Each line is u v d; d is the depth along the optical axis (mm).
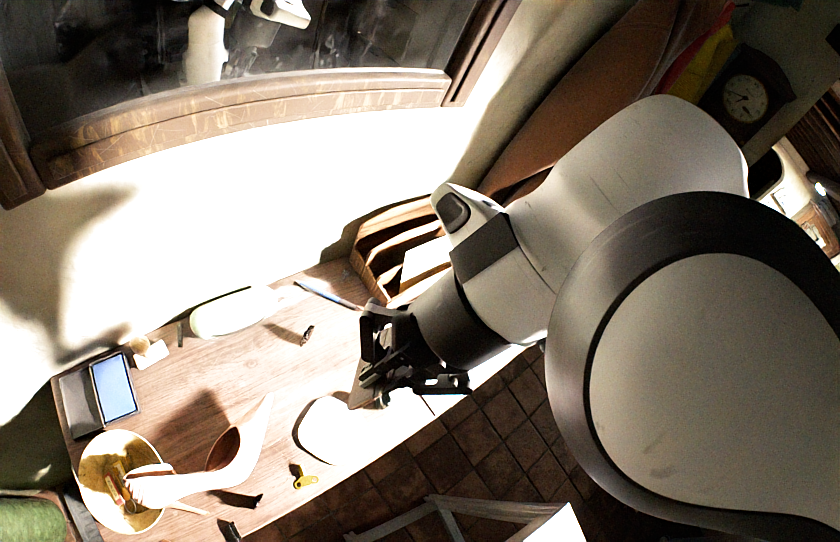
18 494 512
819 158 2522
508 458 1395
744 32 696
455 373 287
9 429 333
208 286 489
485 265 197
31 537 412
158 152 257
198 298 496
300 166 405
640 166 134
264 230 470
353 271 674
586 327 81
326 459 476
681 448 57
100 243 281
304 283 612
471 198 228
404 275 637
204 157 301
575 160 163
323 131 377
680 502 59
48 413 406
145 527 298
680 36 348
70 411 345
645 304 67
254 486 420
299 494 438
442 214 236
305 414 506
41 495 615
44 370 333
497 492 1294
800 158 3677
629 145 138
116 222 279
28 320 257
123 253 317
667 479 60
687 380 57
